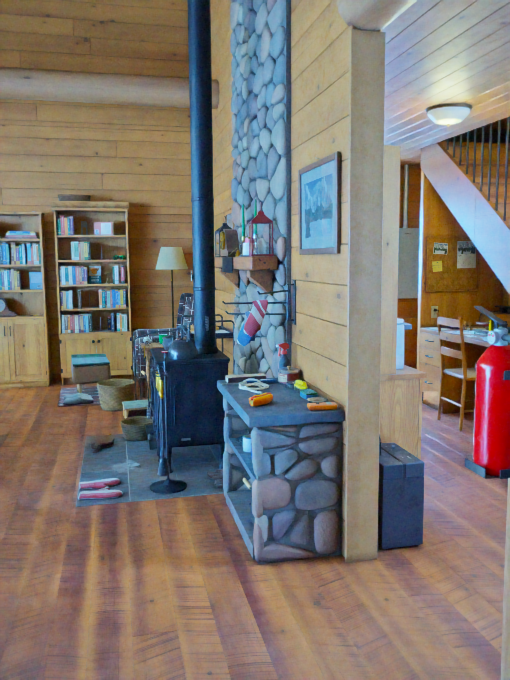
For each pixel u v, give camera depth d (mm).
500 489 3895
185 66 7383
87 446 4835
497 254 4844
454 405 5814
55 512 3588
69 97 5691
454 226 6076
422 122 4772
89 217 7329
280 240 3725
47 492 3898
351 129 2725
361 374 2873
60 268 7081
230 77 5364
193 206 4318
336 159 2861
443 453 4618
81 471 4266
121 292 7270
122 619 2517
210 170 4292
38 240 6936
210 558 3025
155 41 7275
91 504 3688
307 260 3423
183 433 4220
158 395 3920
